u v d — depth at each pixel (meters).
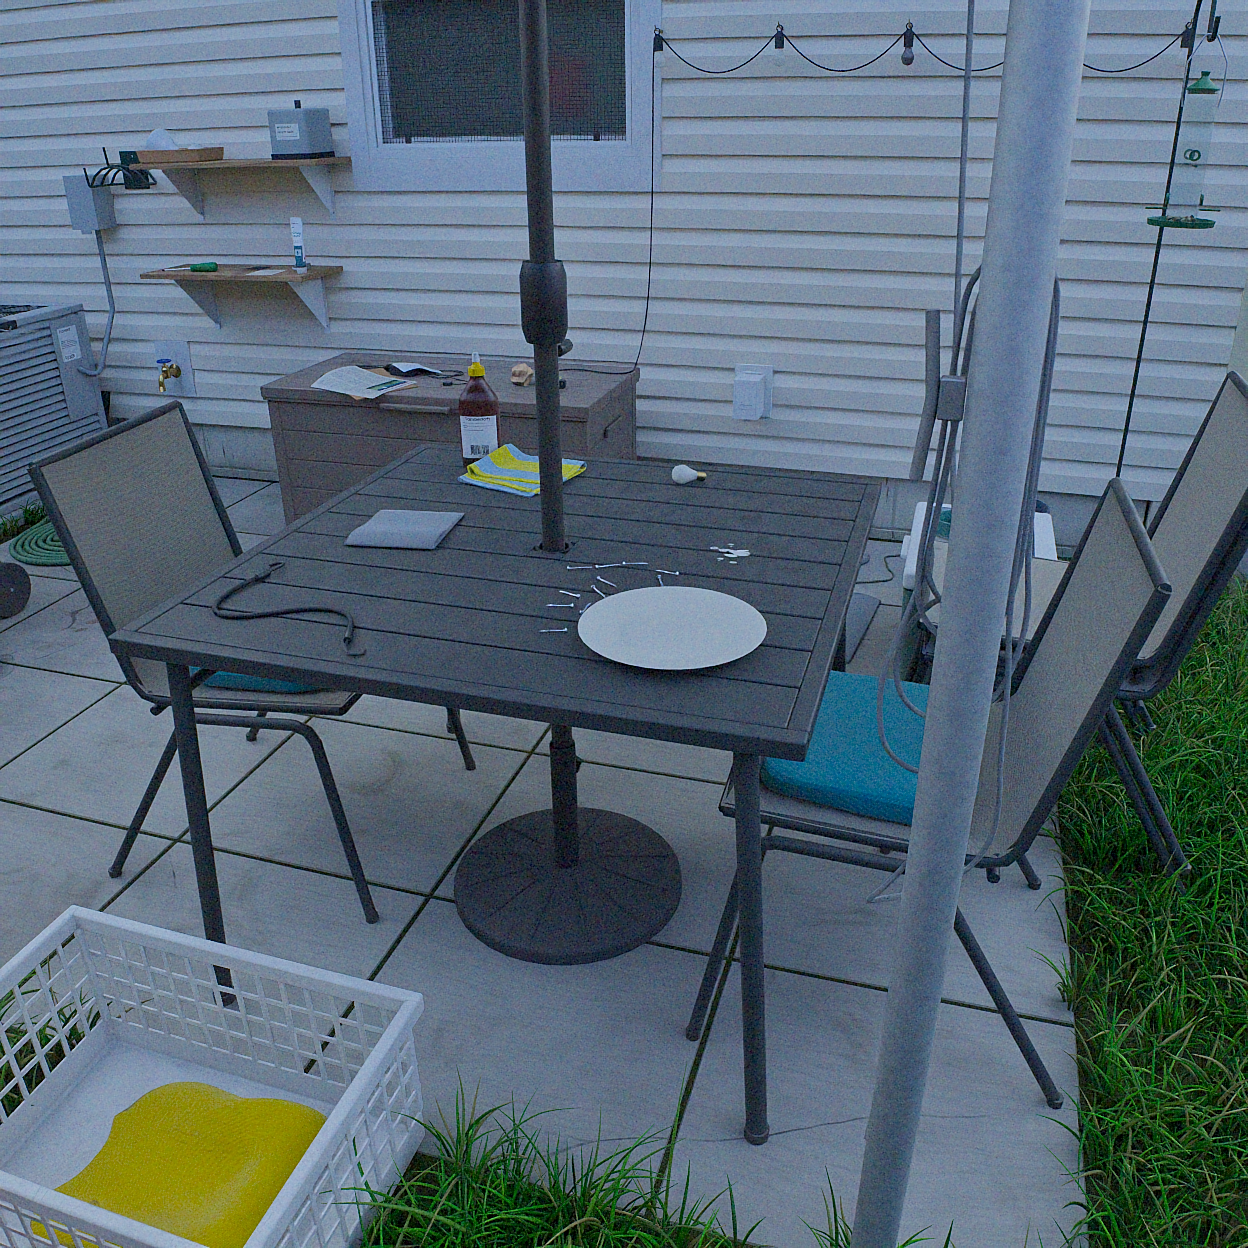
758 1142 1.570
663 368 3.749
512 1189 1.482
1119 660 1.352
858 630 3.092
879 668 2.914
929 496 0.819
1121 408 3.341
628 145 3.460
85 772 2.495
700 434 3.811
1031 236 0.663
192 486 2.221
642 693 1.356
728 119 3.342
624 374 3.566
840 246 3.395
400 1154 1.511
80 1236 1.228
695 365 3.700
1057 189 0.654
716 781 2.441
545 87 1.493
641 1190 1.510
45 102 4.018
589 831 2.195
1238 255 3.068
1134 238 3.127
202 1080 1.682
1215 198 3.018
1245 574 3.269
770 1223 1.459
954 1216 1.460
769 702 1.331
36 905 2.070
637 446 3.891
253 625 1.548
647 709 1.318
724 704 1.328
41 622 3.246
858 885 2.106
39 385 4.067
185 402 4.418
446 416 3.364
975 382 0.719
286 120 3.554
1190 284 3.132
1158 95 2.956
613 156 3.489
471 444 2.172
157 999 1.662
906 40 3.036
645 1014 1.813
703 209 3.471
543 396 1.680
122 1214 1.439
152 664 2.033
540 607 1.591
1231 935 1.866
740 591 1.634
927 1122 1.603
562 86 5.069
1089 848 2.134
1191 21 2.798
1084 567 1.692
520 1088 1.676
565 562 1.745
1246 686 2.584
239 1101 1.552
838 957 1.928
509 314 3.825
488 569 1.723
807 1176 1.525
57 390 4.150
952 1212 1.466
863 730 1.717
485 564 1.742
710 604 1.559
